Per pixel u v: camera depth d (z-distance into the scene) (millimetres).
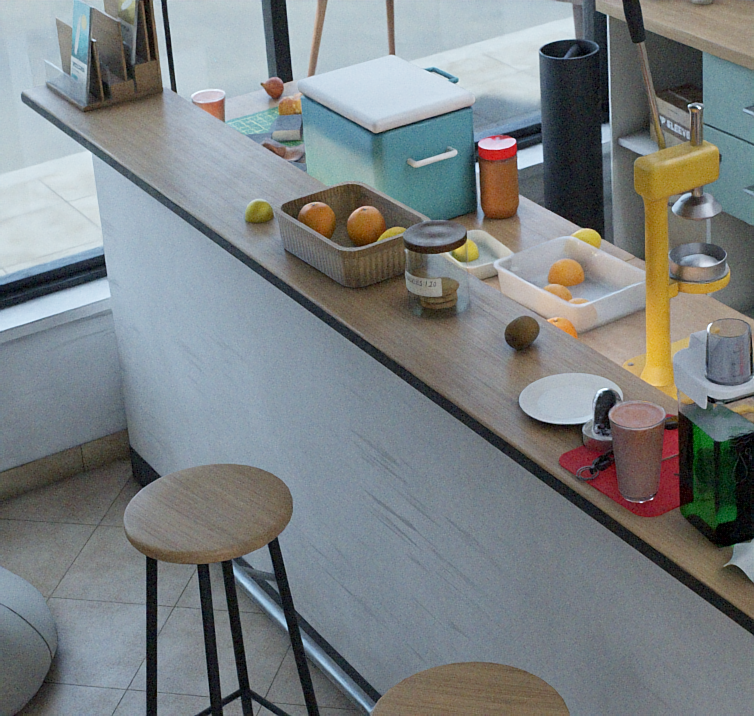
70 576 5040
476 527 3727
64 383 5398
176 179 4323
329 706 4470
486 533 3698
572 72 5502
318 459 4303
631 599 3299
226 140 4509
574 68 5497
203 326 4705
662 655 3258
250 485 3799
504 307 3624
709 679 3151
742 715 3094
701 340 2820
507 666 3215
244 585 4488
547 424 3228
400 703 3155
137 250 4973
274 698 4513
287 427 4410
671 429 3174
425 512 3904
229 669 4627
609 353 3777
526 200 4466
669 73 5954
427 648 4057
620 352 3777
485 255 4206
